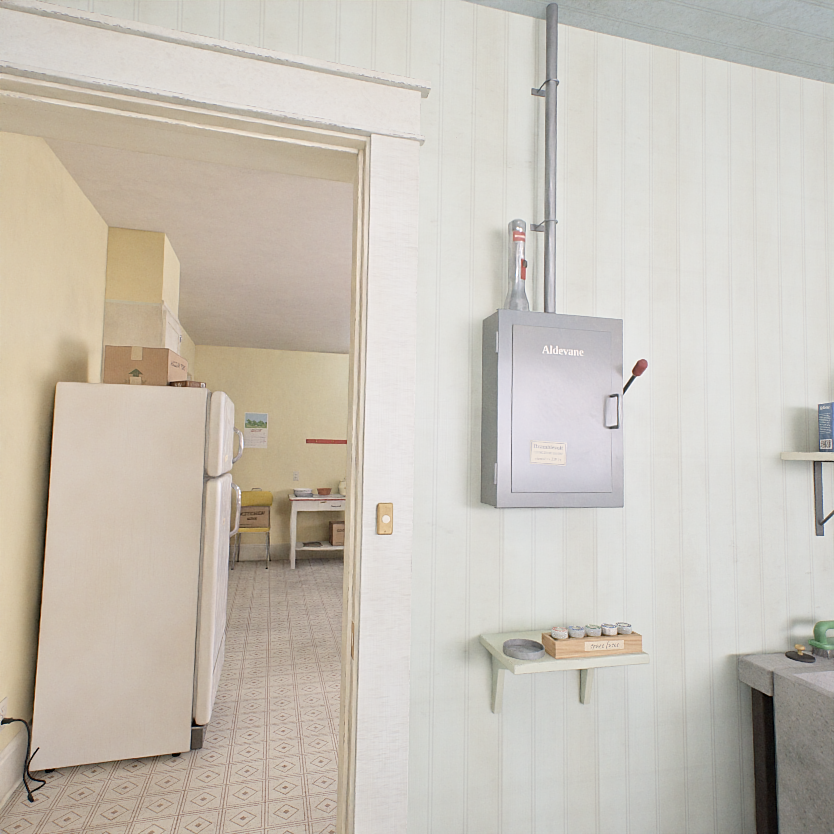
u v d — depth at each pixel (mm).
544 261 1295
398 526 1192
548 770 1268
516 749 1251
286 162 1342
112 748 2369
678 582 1383
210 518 2517
